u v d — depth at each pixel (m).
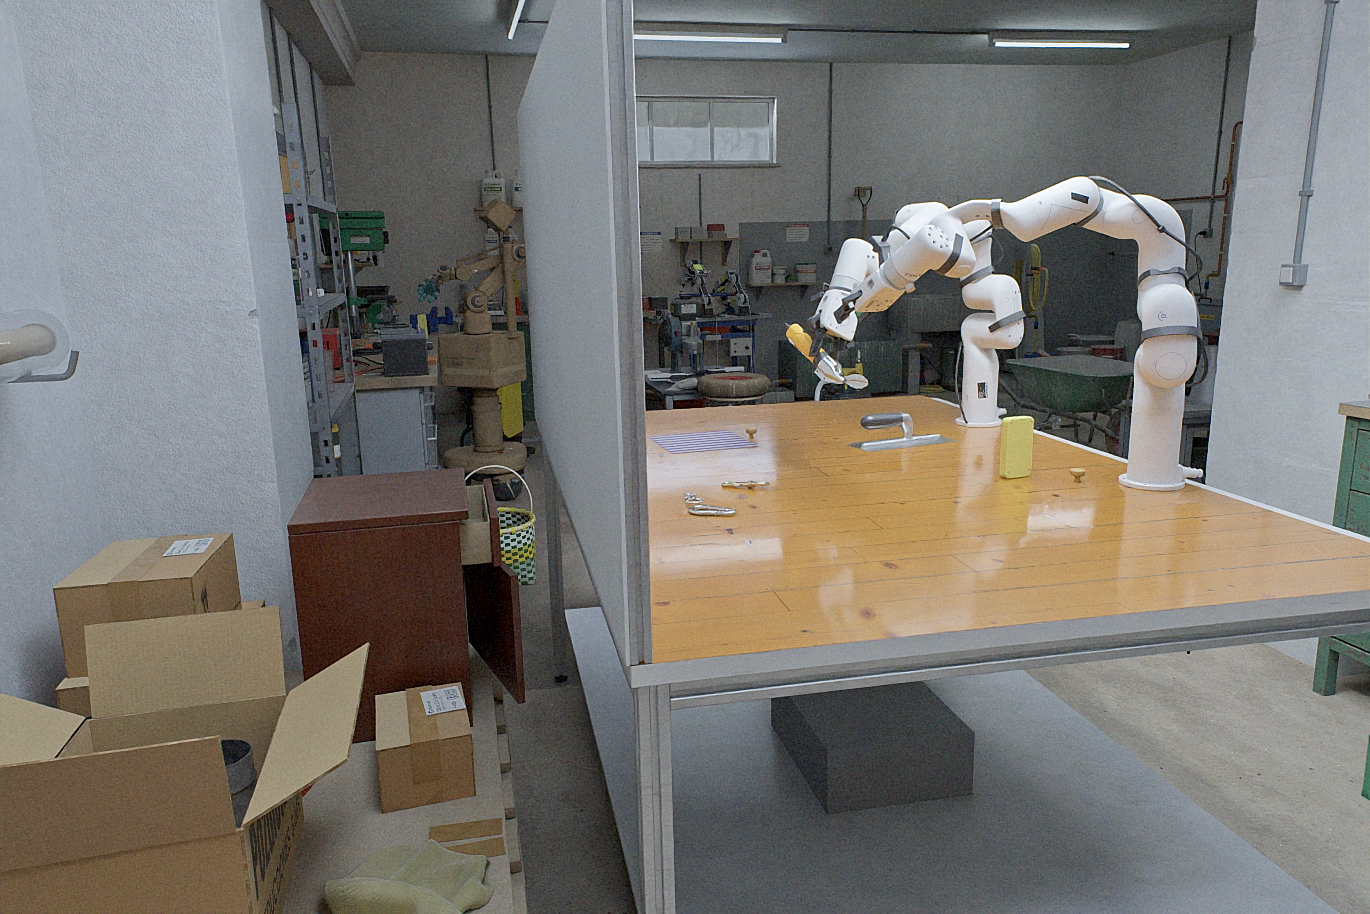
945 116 8.937
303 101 6.315
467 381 5.380
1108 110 9.302
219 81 2.089
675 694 1.303
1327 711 2.949
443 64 7.862
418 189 8.008
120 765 1.193
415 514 1.889
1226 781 2.585
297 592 1.867
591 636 2.995
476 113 7.993
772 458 2.427
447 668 1.968
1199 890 1.810
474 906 1.458
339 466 3.678
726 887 1.831
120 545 1.974
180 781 1.220
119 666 1.592
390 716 1.808
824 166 8.766
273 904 1.420
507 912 1.455
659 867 1.352
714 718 2.468
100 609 1.755
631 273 1.158
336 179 7.851
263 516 2.291
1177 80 8.616
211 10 2.060
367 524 1.871
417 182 7.995
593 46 1.166
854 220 8.931
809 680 1.338
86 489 2.148
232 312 2.186
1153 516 1.870
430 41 7.360
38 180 2.032
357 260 6.505
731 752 2.304
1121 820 2.020
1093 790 2.127
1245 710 2.958
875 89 8.732
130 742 1.604
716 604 1.465
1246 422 3.421
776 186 8.701
